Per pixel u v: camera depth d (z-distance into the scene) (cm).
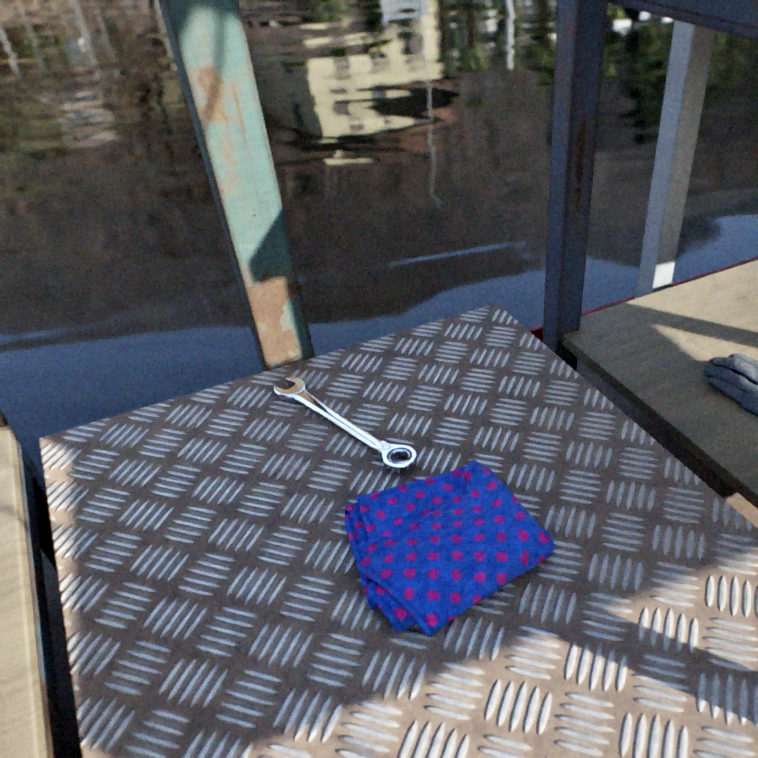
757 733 56.1
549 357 95.6
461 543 67.3
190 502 77.3
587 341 113.0
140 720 58.6
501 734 56.7
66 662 98.5
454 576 64.9
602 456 80.7
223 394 91.7
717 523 72.6
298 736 57.1
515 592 67.0
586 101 91.8
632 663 61.0
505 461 80.6
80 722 58.6
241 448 83.7
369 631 64.3
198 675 61.5
